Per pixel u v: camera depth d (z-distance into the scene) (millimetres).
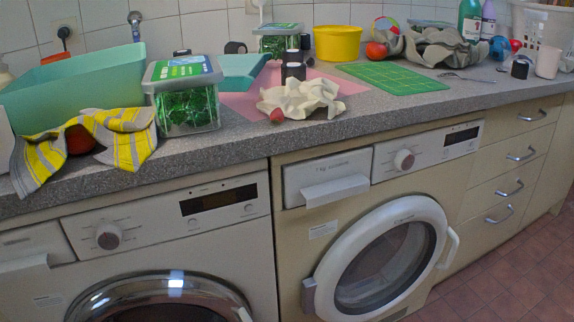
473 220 1043
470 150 817
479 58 926
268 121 568
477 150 857
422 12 1251
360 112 595
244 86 695
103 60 748
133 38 854
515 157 987
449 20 1325
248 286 719
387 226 737
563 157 1236
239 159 526
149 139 514
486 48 919
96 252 525
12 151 440
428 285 1109
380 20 1101
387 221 734
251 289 728
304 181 634
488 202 1036
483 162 900
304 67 693
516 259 1368
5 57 749
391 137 675
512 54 1148
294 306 825
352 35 890
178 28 943
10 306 498
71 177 427
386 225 735
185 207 557
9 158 434
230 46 950
